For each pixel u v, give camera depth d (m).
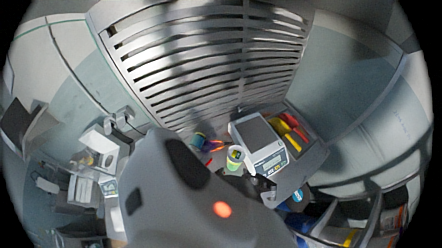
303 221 0.422
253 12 0.196
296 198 0.531
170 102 0.360
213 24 0.207
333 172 0.369
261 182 0.126
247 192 0.059
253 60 0.349
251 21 0.219
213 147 0.516
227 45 0.269
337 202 0.270
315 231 0.222
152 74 0.261
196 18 0.205
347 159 0.272
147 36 0.171
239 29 0.265
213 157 0.480
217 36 0.238
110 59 0.159
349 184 0.228
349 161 0.257
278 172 0.386
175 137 0.054
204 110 0.466
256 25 0.232
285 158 0.369
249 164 0.372
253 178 0.148
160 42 0.223
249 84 0.439
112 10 0.076
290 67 0.431
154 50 0.207
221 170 0.187
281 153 0.370
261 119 0.474
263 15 0.206
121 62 0.183
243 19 0.211
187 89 0.348
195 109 0.439
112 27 0.120
